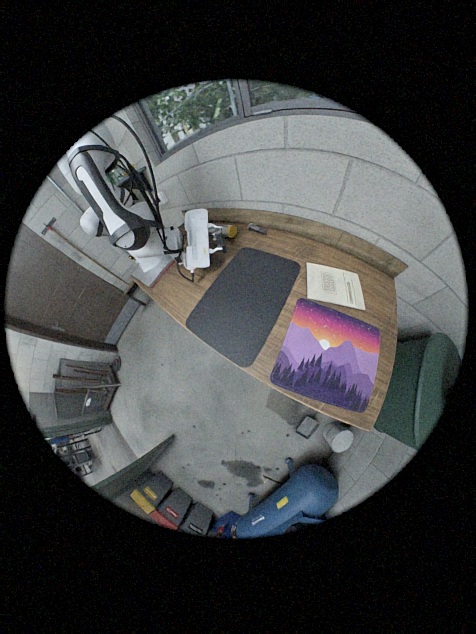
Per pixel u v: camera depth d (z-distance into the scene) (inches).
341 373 8.42
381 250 9.30
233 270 15.87
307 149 5.76
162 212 29.43
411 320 11.19
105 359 48.98
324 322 10.80
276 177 10.70
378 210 6.44
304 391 8.71
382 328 8.62
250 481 20.47
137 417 37.80
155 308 62.36
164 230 10.96
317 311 11.42
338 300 11.14
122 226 5.97
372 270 11.55
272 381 9.76
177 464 26.21
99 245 30.36
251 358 11.01
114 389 42.79
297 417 29.98
